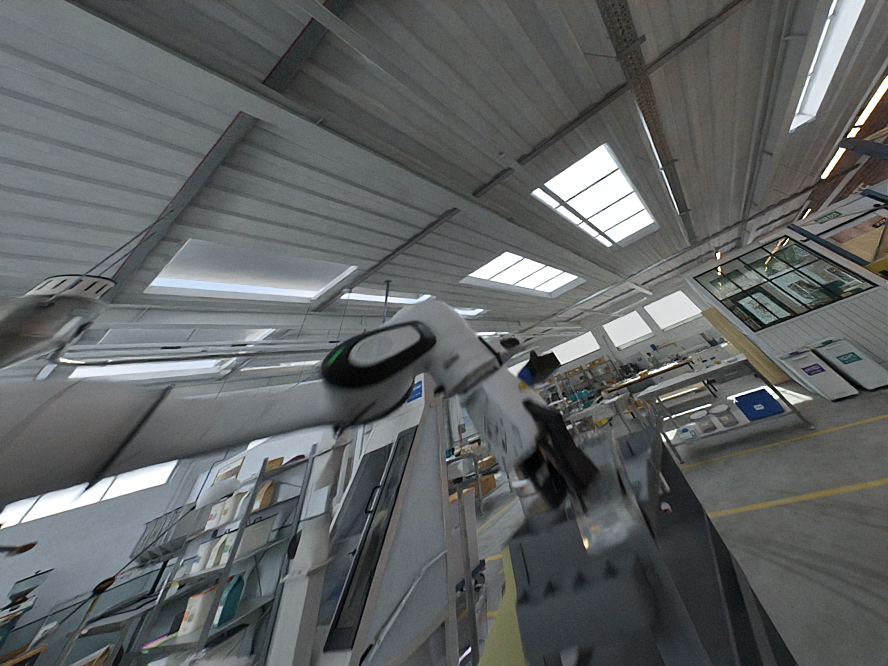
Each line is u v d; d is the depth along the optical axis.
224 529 3.163
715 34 2.060
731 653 0.448
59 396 0.184
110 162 1.504
